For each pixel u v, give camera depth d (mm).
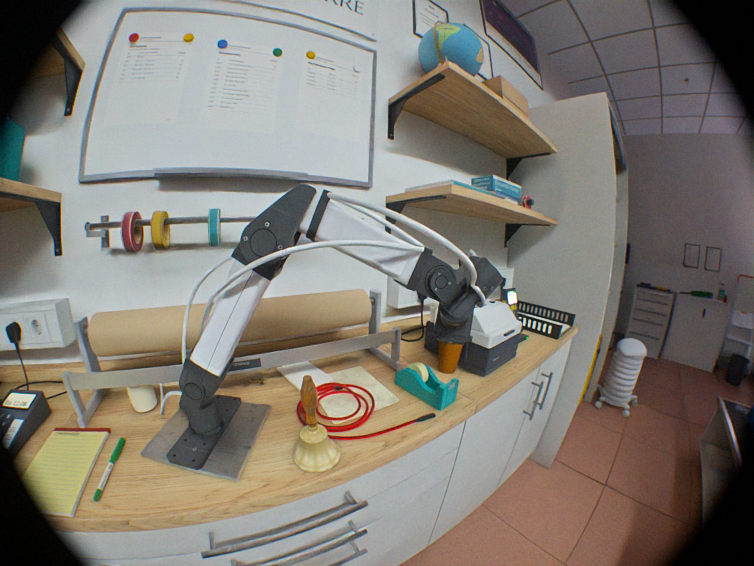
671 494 536
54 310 298
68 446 190
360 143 734
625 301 2769
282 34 518
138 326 380
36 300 293
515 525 762
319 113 644
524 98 857
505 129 852
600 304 895
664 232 2170
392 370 666
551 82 1544
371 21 649
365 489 395
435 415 465
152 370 349
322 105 642
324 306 614
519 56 1210
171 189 486
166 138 440
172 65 388
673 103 1260
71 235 346
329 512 357
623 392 1376
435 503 575
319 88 624
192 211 528
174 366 374
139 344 381
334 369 659
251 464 317
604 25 894
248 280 313
